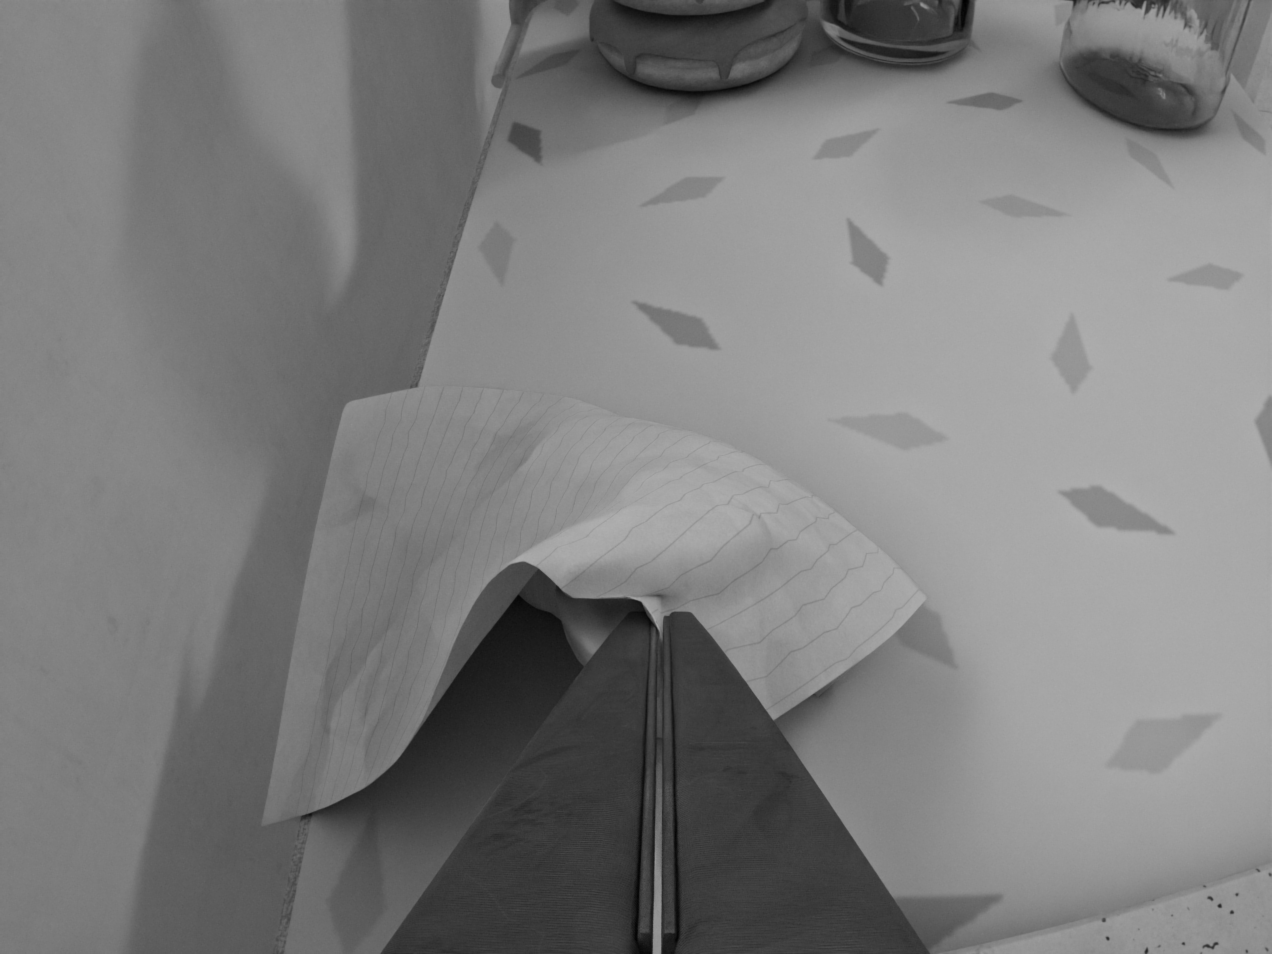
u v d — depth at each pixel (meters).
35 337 0.262
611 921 0.080
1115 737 0.226
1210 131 0.381
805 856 0.090
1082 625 0.246
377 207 0.553
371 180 0.540
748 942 0.076
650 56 0.394
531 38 0.458
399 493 0.289
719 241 0.349
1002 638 0.246
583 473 0.227
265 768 0.422
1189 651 0.237
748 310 0.326
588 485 0.218
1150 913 0.184
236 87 0.374
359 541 0.286
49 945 0.258
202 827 0.362
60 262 0.271
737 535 0.171
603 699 0.129
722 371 0.310
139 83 0.303
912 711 0.237
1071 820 0.215
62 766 0.275
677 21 0.387
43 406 0.268
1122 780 0.219
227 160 0.373
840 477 0.282
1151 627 0.243
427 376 0.320
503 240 0.360
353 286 0.522
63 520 0.280
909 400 0.297
